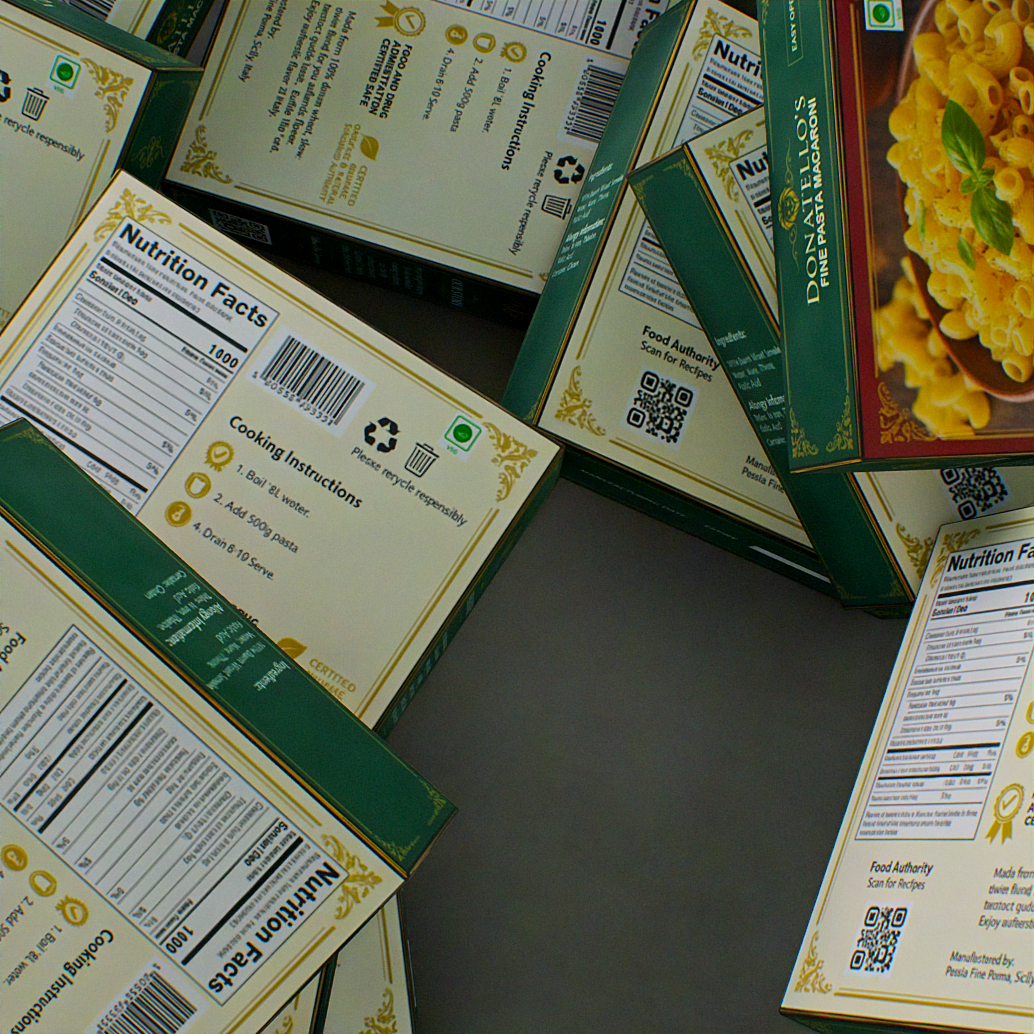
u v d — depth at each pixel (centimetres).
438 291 62.8
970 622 51.6
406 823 45.9
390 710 50.8
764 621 63.0
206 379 52.3
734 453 57.4
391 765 47.3
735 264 54.1
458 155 61.3
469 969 60.8
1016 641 49.7
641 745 62.2
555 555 63.2
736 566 63.3
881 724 52.9
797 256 52.9
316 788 44.6
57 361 52.3
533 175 61.2
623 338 56.6
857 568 56.3
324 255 62.9
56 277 52.7
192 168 61.0
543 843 61.6
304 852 44.9
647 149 57.2
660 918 61.2
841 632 63.0
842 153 50.8
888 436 50.6
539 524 63.4
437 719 62.2
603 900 61.3
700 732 62.3
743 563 63.3
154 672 44.7
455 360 64.3
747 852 61.6
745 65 58.4
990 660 50.2
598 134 61.5
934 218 51.5
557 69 61.9
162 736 45.1
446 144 61.3
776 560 60.0
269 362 52.4
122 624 44.6
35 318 52.5
